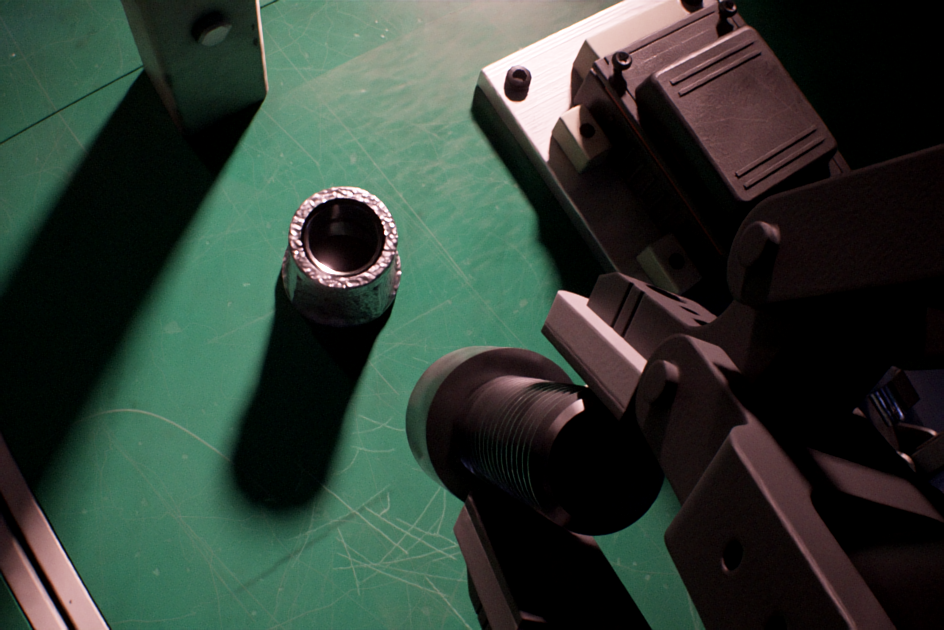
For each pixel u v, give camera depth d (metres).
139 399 0.328
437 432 0.160
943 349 0.088
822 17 0.418
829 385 0.095
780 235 0.088
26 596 0.304
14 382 0.322
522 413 0.131
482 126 0.375
